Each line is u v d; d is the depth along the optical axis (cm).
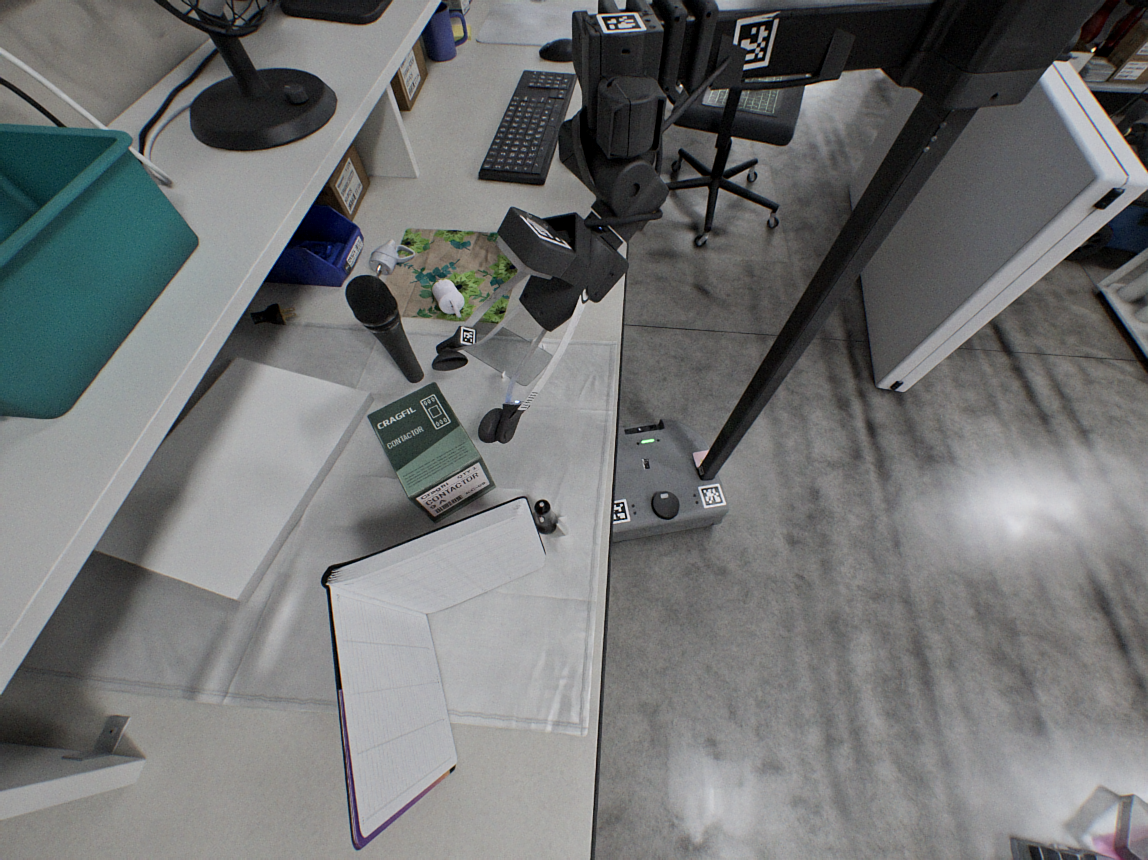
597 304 70.6
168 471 53.7
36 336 35.1
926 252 137.3
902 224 154.5
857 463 137.8
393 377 63.1
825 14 33.6
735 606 116.8
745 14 32.8
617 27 29.6
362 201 83.3
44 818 39.2
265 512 51.2
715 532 126.6
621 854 92.6
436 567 34.3
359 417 58.8
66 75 56.6
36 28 53.4
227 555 48.7
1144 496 133.0
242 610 47.6
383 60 71.2
